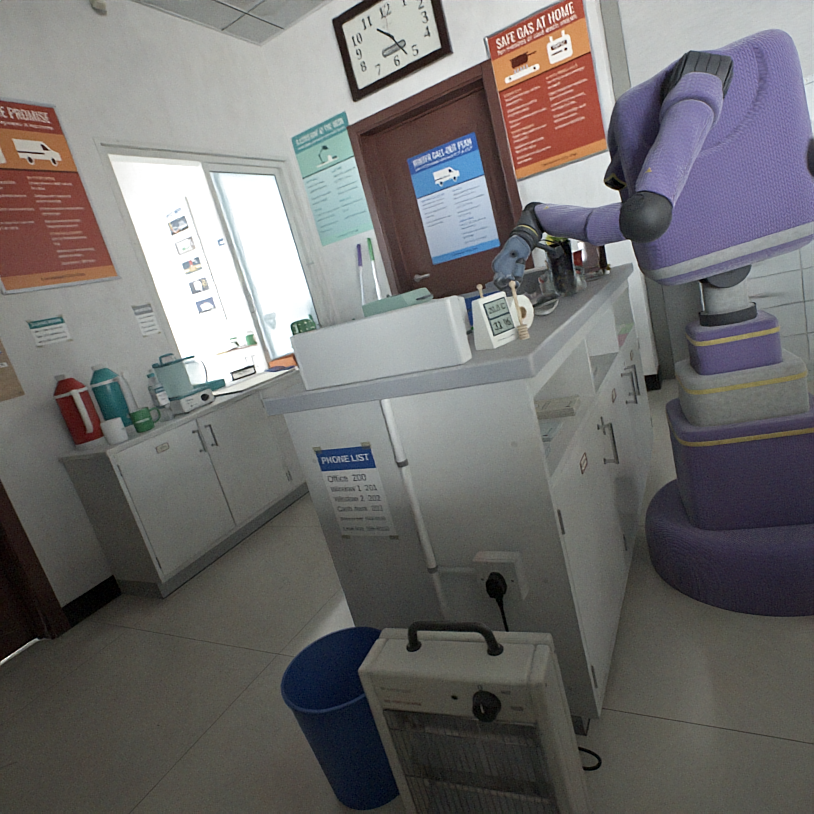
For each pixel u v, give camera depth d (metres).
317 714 1.001
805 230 1.107
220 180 3.265
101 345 2.473
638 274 3.043
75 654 2.001
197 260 4.879
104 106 2.619
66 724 1.613
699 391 1.332
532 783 0.901
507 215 3.441
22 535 2.098
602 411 1.413
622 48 2.889
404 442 1.052
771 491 1.311
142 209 5.003
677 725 1.087
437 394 0.982
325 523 1.229
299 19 3.439
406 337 0.957
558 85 2.909
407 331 0.952
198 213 4.707
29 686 1.871
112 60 2.684
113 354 2.518
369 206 3.649
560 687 0.829
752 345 1.296
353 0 3.267
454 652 0.840
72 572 2.253
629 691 1.197
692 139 0.975
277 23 3.425
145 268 2.705
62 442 2.280
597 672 1.081
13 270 2.184
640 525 1.837
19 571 2.088
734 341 1.305
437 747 0.850
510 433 0.941
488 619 1.101
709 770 0.984
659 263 1.214
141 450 2.203
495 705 0.760
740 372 1.303
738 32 2.674
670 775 0.994
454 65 3.126
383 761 1.064
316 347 1.057
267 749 1.312
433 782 0.938
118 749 1.449
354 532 1.193
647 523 1.594
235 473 2.606
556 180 3.079
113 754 1.436
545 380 0.995
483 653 0.821
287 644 1.713
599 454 1.322
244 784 1.229
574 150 2.977
